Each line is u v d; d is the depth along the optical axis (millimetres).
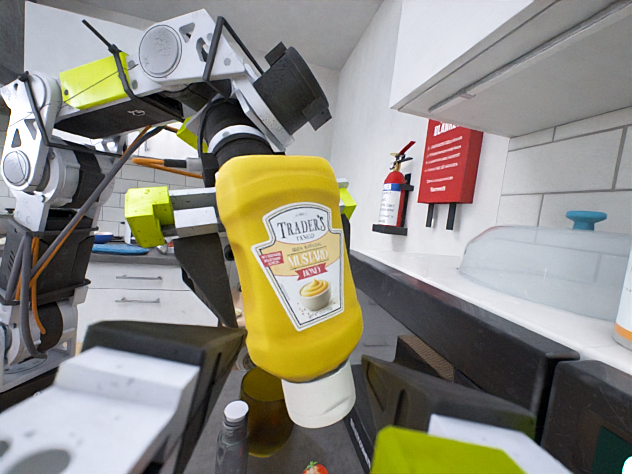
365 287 335
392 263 341
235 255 140
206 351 56
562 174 466
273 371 120
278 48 215
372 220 1227
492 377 154
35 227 264
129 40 1390
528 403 134
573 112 426
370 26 1471
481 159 649
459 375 178
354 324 143
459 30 323
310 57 1883
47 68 1315
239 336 92
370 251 441
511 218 551
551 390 125
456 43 326
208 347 57
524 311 191
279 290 124
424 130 890
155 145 1473
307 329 127
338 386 132
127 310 1302
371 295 317
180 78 205
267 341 120
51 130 245
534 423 59
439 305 203
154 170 1765
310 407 128
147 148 1448
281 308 123
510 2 256
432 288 237
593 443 108
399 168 936
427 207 838
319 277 135
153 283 1320
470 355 171
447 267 359
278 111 209
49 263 284
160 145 1480
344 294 144
